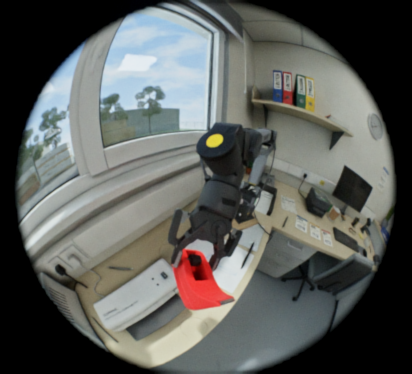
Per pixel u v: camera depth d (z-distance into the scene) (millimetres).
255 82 719
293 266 547
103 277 194
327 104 350
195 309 87
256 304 554
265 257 714
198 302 89
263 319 387
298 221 557
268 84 654
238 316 475
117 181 254
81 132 126
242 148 167
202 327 134
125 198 310
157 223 475
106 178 252
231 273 302
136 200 307
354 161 334
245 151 169
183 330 119
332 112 351
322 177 680
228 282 273
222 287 258
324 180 661
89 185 206
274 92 516
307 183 846
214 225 181
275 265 670
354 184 323
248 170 1118
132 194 329
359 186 273
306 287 514
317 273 367
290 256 549
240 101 650
